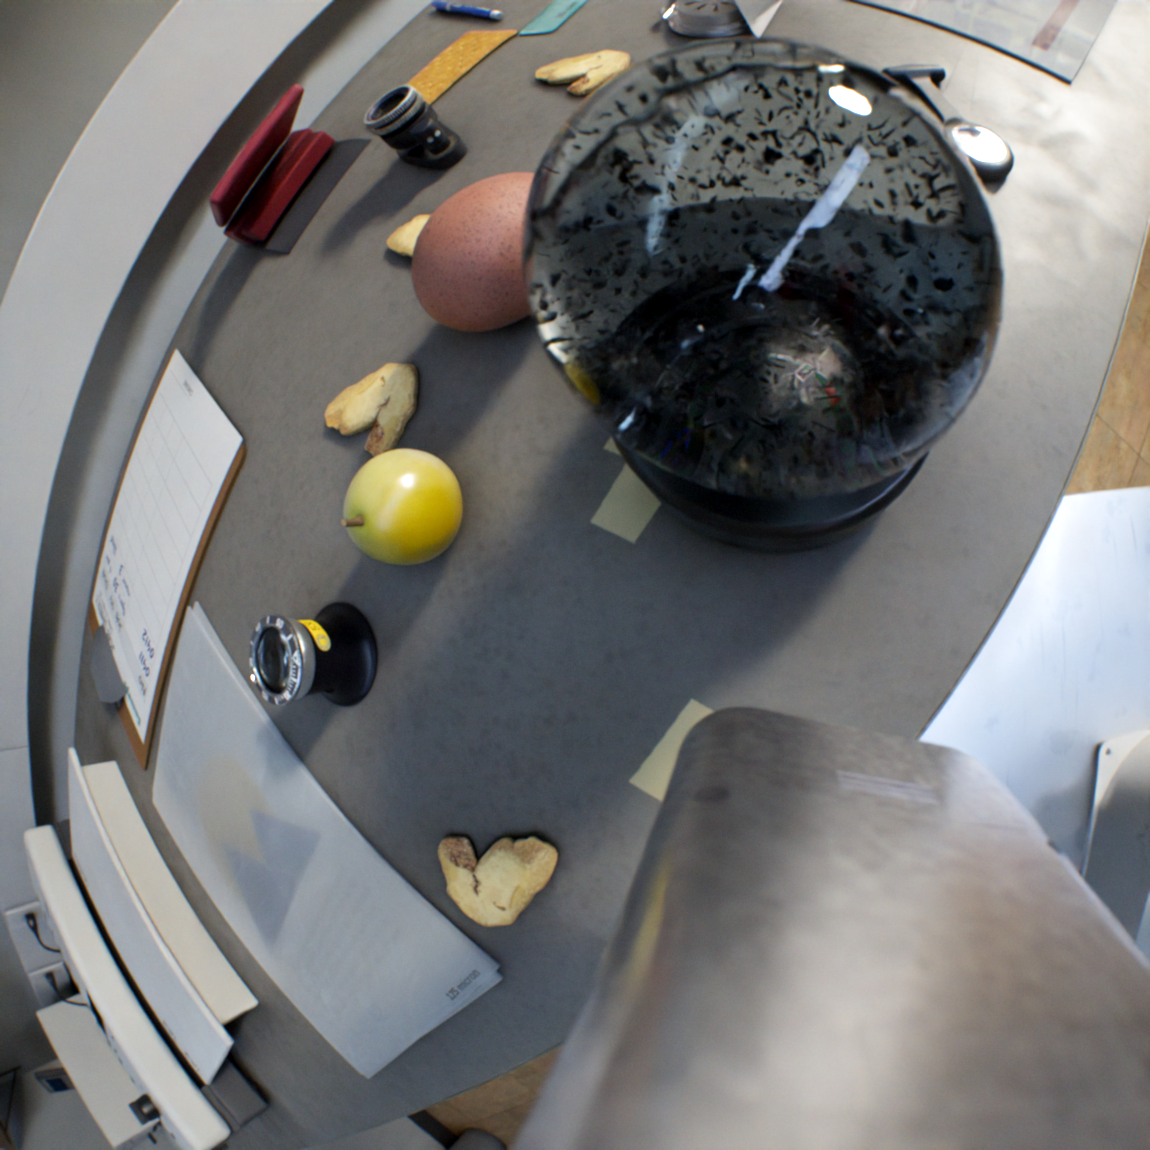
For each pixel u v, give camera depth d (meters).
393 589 0.219
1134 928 0.115
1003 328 0.118
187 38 0.149
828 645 0.150
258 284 0.290
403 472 0.169
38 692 0.407
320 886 0.240
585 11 0.186
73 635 0.428
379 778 0.223
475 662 0.202
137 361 0.340
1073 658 0.199
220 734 0.278
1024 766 0.211
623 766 0.177
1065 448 0.111
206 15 0.143
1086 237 0.093
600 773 0.180
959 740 0.232
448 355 0.211
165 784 0.324
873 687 0.143
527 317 0.196
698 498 0.132
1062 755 0.199
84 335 0.260
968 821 0.051
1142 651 0.173
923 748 0.076
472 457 0.204
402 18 0.257
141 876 0.315
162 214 0.264
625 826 0.176
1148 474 0.581
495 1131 1.235
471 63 0.217
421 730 0.213
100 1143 0.541
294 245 0.275
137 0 0.109
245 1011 0.279
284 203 0.269
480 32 0.216
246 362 0.284
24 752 0.384
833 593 0.150
